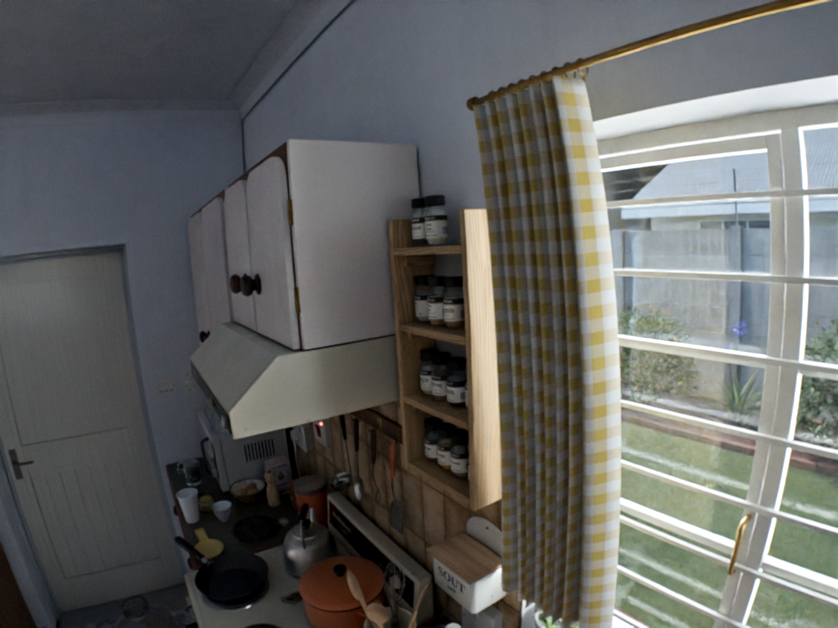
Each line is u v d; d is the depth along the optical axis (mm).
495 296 727
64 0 1012
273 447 2032
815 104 461
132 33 1315
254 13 1344
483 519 986
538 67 717
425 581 1152
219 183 2275
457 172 937
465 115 890
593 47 621
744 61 442
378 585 1163
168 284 2185
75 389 2128
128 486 2295
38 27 1106
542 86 564
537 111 588
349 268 965
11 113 1666
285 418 915
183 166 2168
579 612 669
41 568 1998
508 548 815
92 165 1931
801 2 312
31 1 961
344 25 1260
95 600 2174
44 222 1837
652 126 663
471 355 808
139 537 2331
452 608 1143
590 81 639
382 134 1160
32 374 2002
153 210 2112
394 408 1270
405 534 1317
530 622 937
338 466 1696
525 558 790
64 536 2099
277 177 897
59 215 1872
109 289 2188
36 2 975
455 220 964
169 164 2130
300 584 1177
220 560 1393
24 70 1357
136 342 2231
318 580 1173
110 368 2224
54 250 1875
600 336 595
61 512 2091
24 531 1928
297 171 887
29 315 1980
